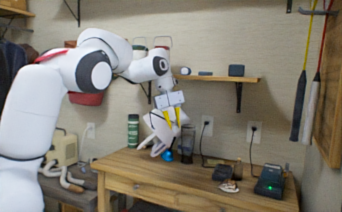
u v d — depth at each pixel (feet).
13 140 1.576
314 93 2.308
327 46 2.479
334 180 2.055
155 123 3.995
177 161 4.121
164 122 4.000
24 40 6.357
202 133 4.176
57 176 4.965
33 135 1.625
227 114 4.240
